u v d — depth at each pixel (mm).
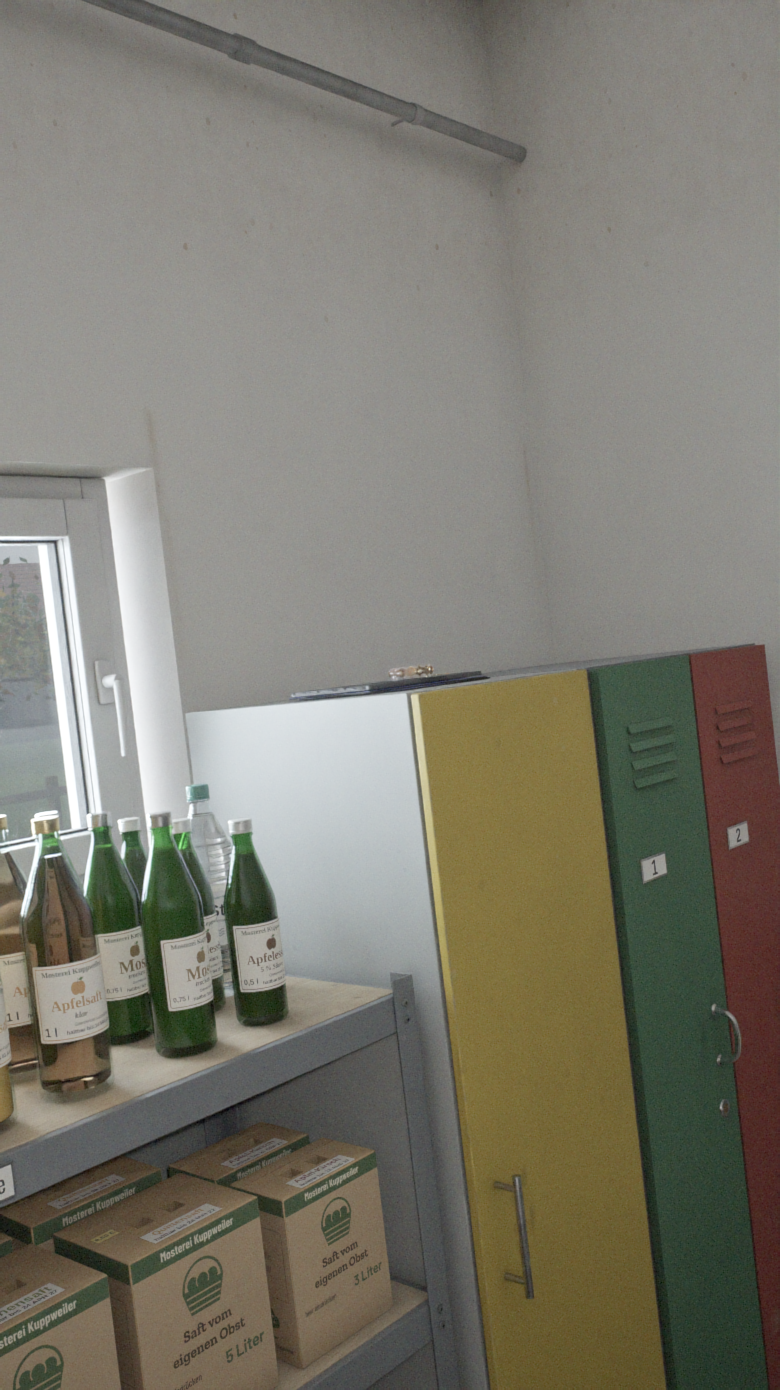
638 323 2571
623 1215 1925
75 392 1908
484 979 1717
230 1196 1520
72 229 1924
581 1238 1841
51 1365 1295
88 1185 1605
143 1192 1563
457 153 2655
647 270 2545
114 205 1986
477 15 2742
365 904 1760
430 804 1662
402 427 2464
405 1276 1777
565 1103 1835
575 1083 1856
